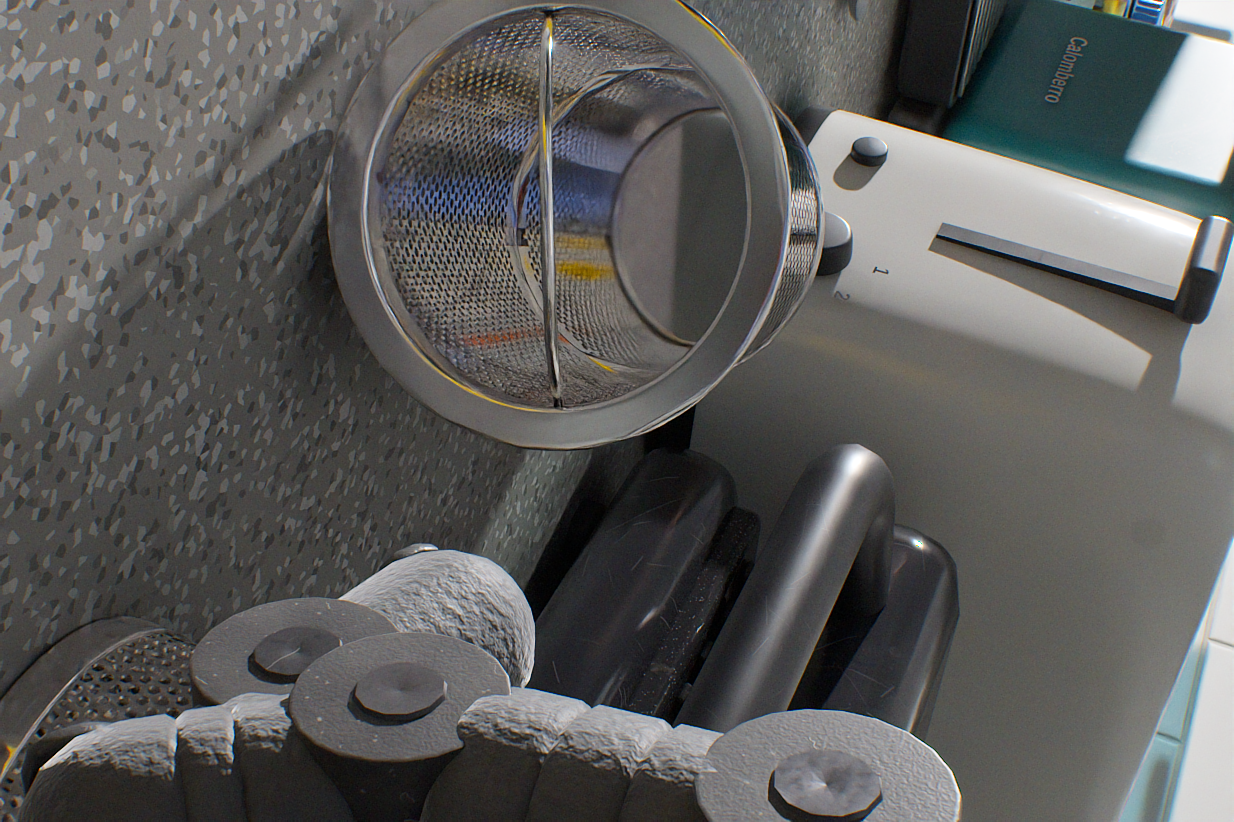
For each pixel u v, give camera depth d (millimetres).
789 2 613
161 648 288
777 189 302
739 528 538
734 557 529
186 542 314
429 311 343
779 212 302
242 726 164
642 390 310
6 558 262
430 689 167
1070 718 608
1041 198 616
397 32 332
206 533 320
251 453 328
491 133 381
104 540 287
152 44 258
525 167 413
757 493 596
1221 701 904
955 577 523
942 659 512
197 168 280
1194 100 843
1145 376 557
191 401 300
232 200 293
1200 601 559
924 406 561
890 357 565
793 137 386
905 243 595
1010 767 637
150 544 302
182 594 319
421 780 159
